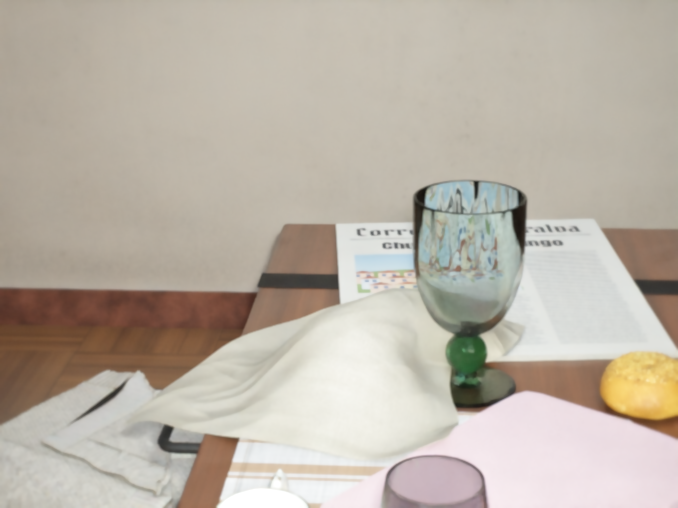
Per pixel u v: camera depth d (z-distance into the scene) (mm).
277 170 2288
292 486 910
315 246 1380
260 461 943
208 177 2303
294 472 928
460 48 2188
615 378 1013
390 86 2220
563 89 2198
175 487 1582
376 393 978
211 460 955
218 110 2259
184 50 2228
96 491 1575
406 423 977
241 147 2279
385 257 1332
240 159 2287
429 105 2226
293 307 1225
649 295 1241
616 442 935
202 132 2275
